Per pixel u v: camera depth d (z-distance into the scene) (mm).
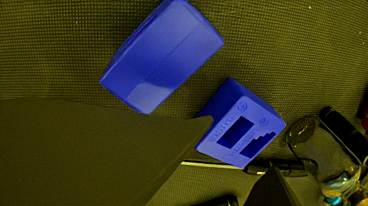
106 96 147
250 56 150
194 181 208
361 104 201
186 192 215
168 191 210
